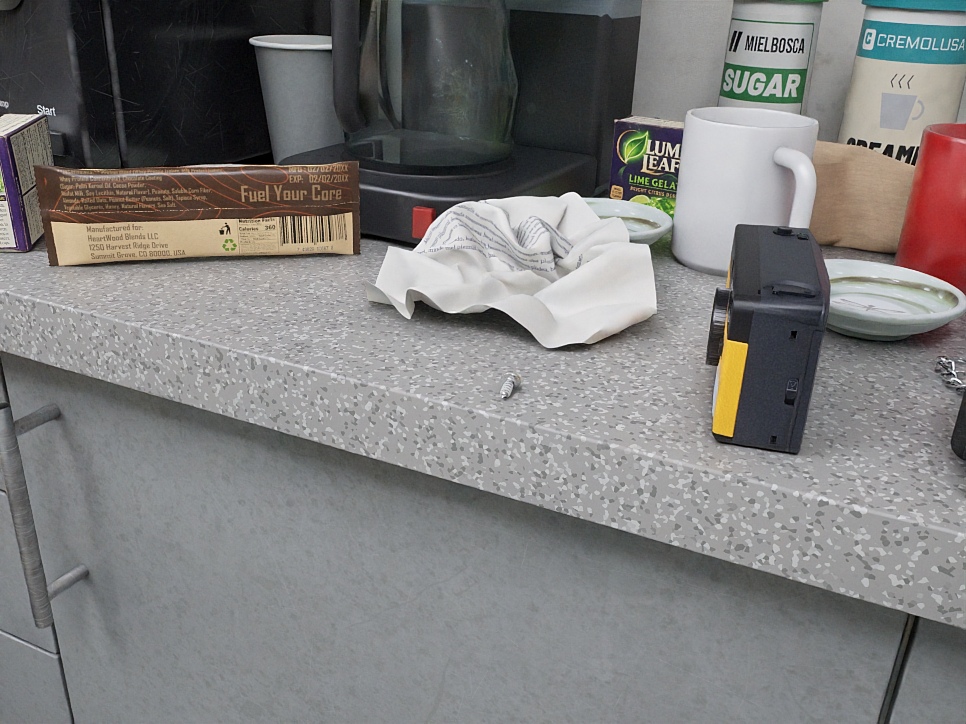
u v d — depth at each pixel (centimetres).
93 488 60.3
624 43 71.3
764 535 35.6
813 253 40.2
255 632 58.4
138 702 67.6
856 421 39.8
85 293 50.7
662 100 92.5
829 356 46.4
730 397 36.4
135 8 64.0
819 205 62.4
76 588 65.6
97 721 71.2
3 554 68.3
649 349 46.4
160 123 68.3
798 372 35.2
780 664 42.1
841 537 34.2
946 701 39.1
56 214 53.2
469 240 51.4
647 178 68.1
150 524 59.1
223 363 45.1
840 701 41.4
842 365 45.4
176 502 57.1
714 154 54.8
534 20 70.3
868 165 62.2
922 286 51.7
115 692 68.5
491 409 39.6
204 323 47.3
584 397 41.0
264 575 55.9
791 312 34.4
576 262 51.5
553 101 71.9
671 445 37.2
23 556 59.0
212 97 72.7
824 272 38.2
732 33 74.8
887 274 53.2
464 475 41.0
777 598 40.9
